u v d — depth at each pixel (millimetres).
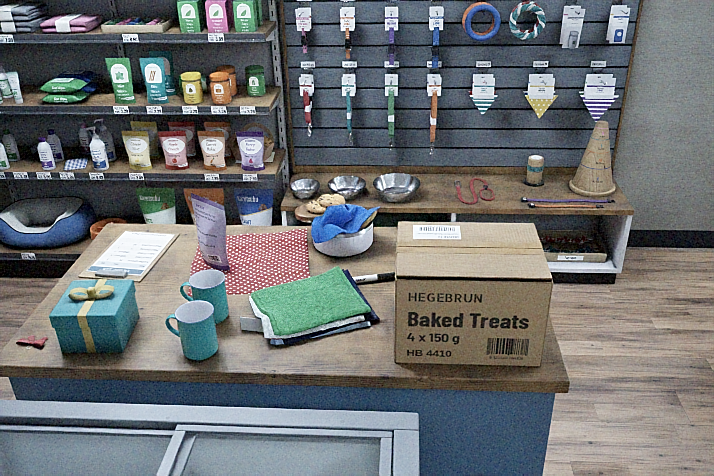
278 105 3273
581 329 2967
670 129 3267
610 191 3161
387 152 3383
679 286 3247
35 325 1542
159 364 1414
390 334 1488
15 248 3367
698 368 2728
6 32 2940
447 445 1476
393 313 1557
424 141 3342
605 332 2945
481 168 3393
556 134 3282
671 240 3552
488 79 3070
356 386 1385
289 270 1726
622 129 3282
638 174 3390
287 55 3178
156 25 2884
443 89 3210
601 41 3056
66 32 2920
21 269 3408
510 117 3255
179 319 1408
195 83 2957
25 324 1546
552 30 3047
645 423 2470
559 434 2431
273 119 3325
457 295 1311
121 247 1839
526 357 1373
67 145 3464
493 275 1292
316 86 3242
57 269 3394
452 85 3197
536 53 3100
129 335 1494
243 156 3123
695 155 3323
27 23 2919
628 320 3018
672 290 3218
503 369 1379
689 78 3144
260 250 1820
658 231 3533
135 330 1518
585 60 3102
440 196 3195
